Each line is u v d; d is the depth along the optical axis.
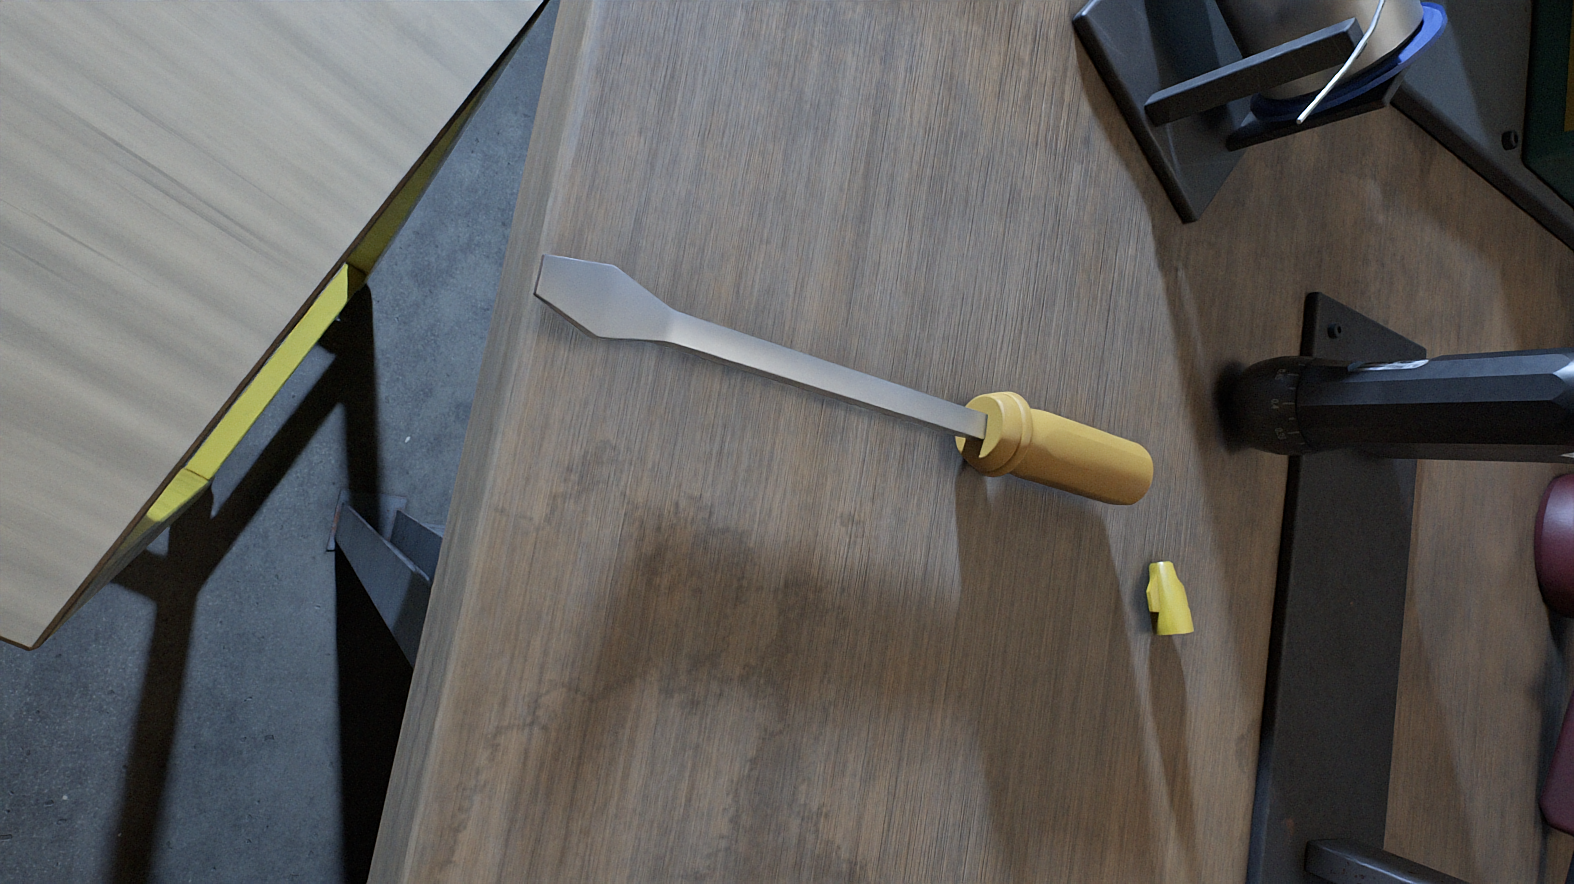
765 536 0.234
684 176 0.222
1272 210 0.362
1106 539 0.305
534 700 0.201
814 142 0.243
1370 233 0.404
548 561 0.203
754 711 0.232
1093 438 0.268
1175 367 0.327
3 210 0.262
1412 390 0.281
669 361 0.220
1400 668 0.414
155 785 0.889
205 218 0.289
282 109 0.300
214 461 0.808
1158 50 0.314
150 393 0.281
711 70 0.227
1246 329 0.351
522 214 0.229
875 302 0.254
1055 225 0.294
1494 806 0.466
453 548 0.215
